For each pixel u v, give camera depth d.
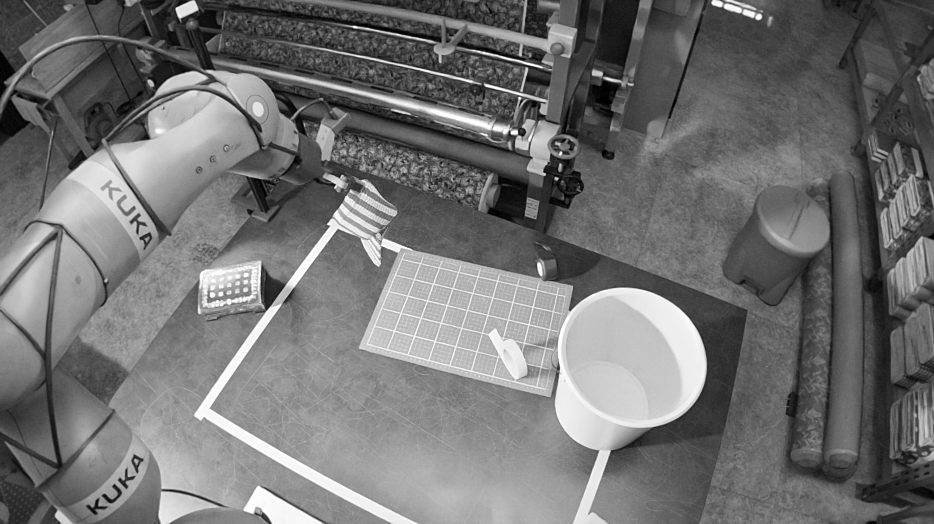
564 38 1.385
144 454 0.542
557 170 1.671
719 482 1.768
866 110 2.722
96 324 2.152
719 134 2.804
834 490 1.705
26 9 2.738
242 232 1.439
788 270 1.997
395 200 1.494
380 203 0.946
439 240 1.415
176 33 2.795
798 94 3.071
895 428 1.602
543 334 1.255
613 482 1.060
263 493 1.036
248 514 0.673
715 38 3.399
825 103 3.036
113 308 2.200
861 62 2.938
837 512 1.656
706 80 3.095
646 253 2.344
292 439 1.118
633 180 2.593
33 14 2.794
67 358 2.052
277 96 1.575
